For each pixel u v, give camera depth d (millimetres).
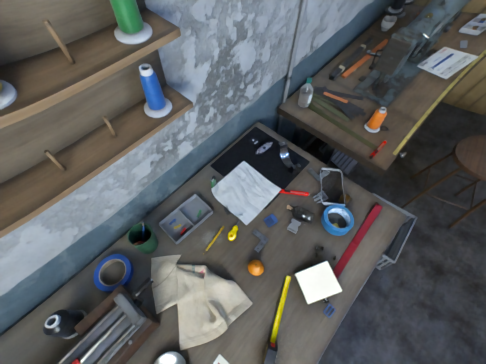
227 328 802
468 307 1599
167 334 815
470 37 1591
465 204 1919
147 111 650
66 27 479
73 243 819
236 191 1066
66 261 845
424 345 1497
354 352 1463
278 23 959
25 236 682
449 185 1996
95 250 920
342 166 1972
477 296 1630
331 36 1372
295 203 1042
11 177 557
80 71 453
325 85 1425
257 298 866
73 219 762
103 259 904
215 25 741
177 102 674
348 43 1619
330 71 1484
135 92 651
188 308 844
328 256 937
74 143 604
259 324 829
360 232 980
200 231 981
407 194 1955
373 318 1544
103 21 513
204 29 720
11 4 430
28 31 451
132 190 880
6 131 505
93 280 894
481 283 1665
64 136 583
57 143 581
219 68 856
